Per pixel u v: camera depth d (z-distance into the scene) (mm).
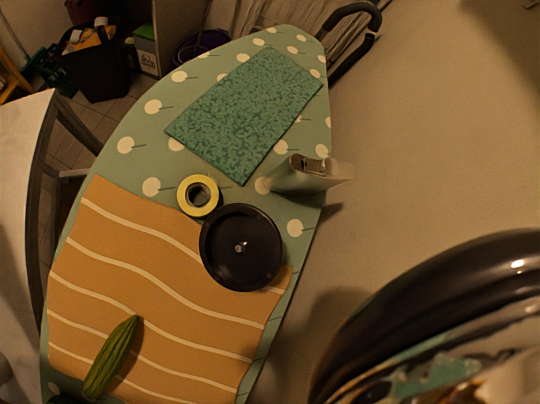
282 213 305
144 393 184
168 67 1008
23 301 184
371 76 468
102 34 483
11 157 200
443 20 214
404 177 243
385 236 236
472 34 146
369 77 478
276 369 293
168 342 218
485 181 127
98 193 212
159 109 258
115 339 167
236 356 247
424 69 258
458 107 176
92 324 180
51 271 165
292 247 303
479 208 128
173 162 258
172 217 248
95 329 181
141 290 218
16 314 165
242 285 210
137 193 235
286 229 303
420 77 265
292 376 250
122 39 664
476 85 148
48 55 551
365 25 718
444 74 207
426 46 262
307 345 264
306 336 278
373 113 387
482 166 133
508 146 105
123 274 212
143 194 238
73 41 459
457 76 181
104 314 191
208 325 242
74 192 821
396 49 379
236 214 225
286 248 299
